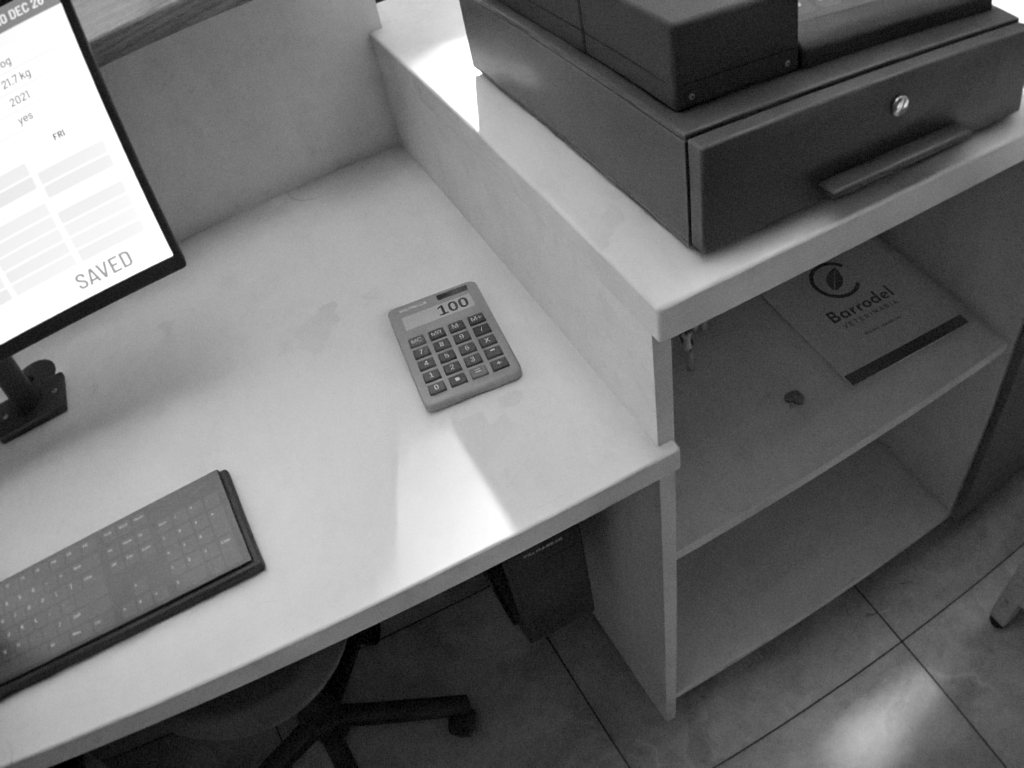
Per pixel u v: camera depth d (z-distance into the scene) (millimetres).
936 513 1339
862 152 645
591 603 1105
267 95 1044
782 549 1351
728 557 1360
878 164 647
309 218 1088
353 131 1138
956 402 1208
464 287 911
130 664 669
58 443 875
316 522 752
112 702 644
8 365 855
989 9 674
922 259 1150
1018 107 715
